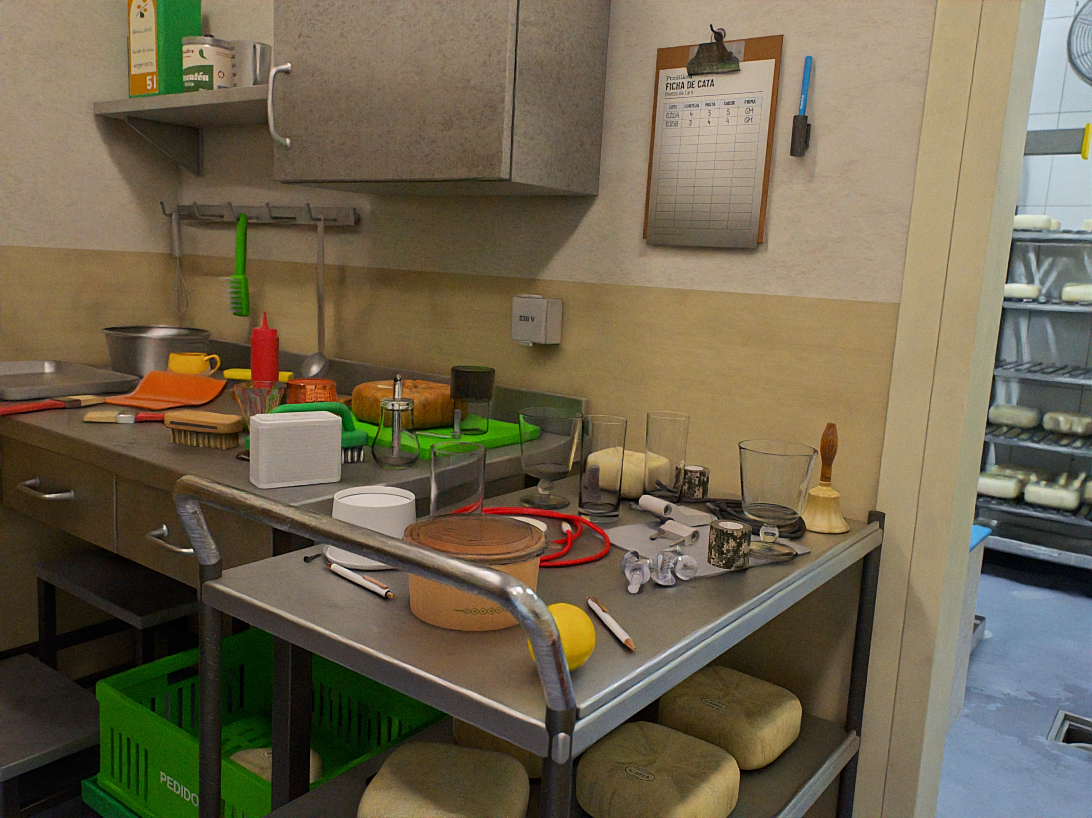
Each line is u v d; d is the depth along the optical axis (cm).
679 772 118.5
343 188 188.5
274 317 231.2
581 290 174.0
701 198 156.0
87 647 248.4
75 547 241.8
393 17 158.6
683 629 96.3
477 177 150.7
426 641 89.8
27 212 221.1
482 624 92.8
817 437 148.8
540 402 179.6
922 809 148.7
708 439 160.7
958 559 145.2
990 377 145.4
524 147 150.4
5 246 218.3
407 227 200.1
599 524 133.2
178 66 224.6
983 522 427.7
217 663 105.3
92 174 232.0
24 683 210.0
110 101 222.9
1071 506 373.0
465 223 190.0
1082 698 282.0
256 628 207.5
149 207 244.9
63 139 225.4
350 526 81.7
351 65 166.0
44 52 219.5
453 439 159.0
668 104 158.2
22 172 219.1
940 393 136.3
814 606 151.9
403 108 159.3
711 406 159.8
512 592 70.3
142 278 246.1
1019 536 407.4
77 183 229.4
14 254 220.1
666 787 114.3
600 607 98.0
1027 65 134.2
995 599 365.1
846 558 127.6
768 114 147.7
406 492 116.5
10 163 216.8
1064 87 401.3
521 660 86.7
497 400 186.3
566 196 174.0
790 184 147.6
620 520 135.9
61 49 222.4
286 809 118.3
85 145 229.7
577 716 76.2
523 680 82.7
